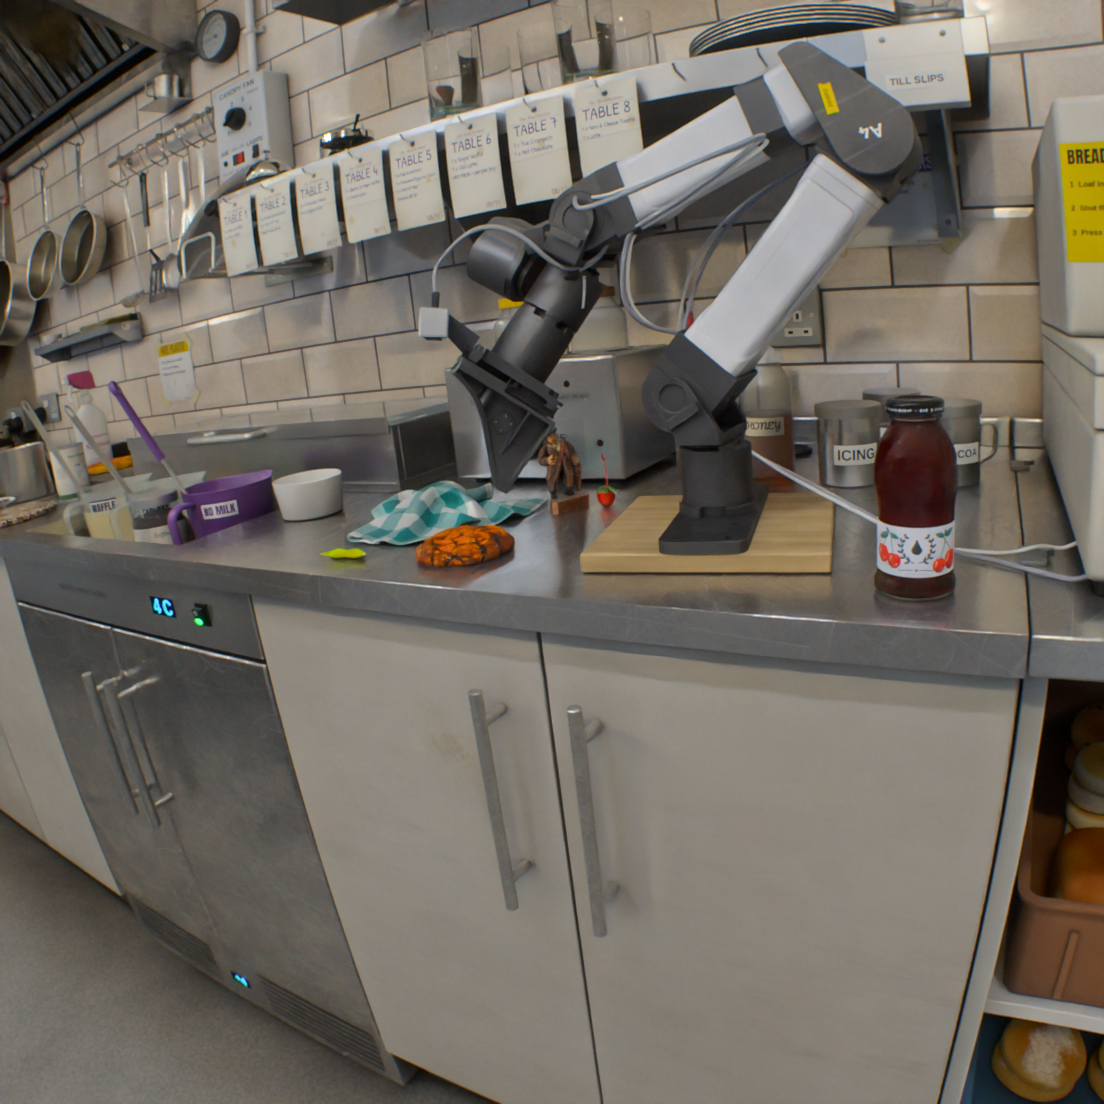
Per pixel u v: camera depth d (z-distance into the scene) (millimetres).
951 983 549
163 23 1381
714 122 580
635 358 963
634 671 614
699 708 595
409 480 1085
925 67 625
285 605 803
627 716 630
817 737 553
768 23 714
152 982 1319
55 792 1397
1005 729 481
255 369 1638
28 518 1278
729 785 601
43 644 1192
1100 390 434
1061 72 798
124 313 1837
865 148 515
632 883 681
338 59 1312
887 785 535
